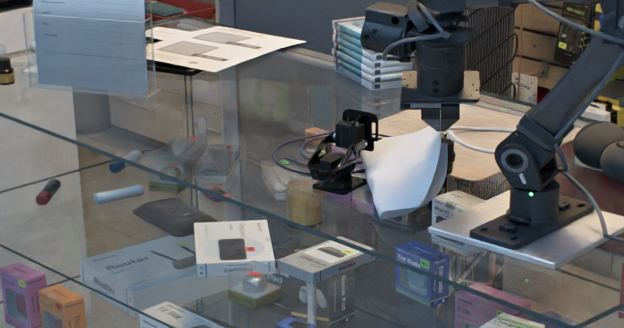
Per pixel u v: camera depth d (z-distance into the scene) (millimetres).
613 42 1829
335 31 2730
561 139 1930
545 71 3904
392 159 2153
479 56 3274
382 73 2630
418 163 2090
